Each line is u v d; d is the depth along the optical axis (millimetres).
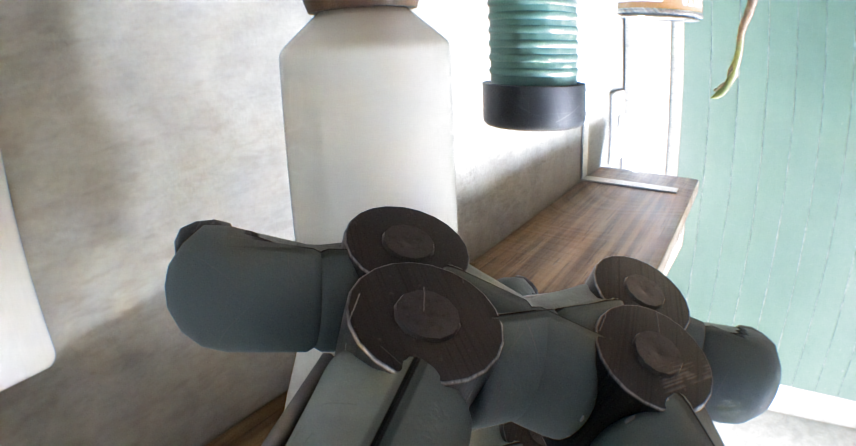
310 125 104
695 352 62
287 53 103
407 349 53
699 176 1552
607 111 781
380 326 54
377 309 56
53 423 182
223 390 261
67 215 181
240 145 248
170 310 60
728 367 66
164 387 229
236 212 253
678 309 70
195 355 243
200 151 230
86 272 191
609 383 57
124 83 192
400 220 70
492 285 63
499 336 57
